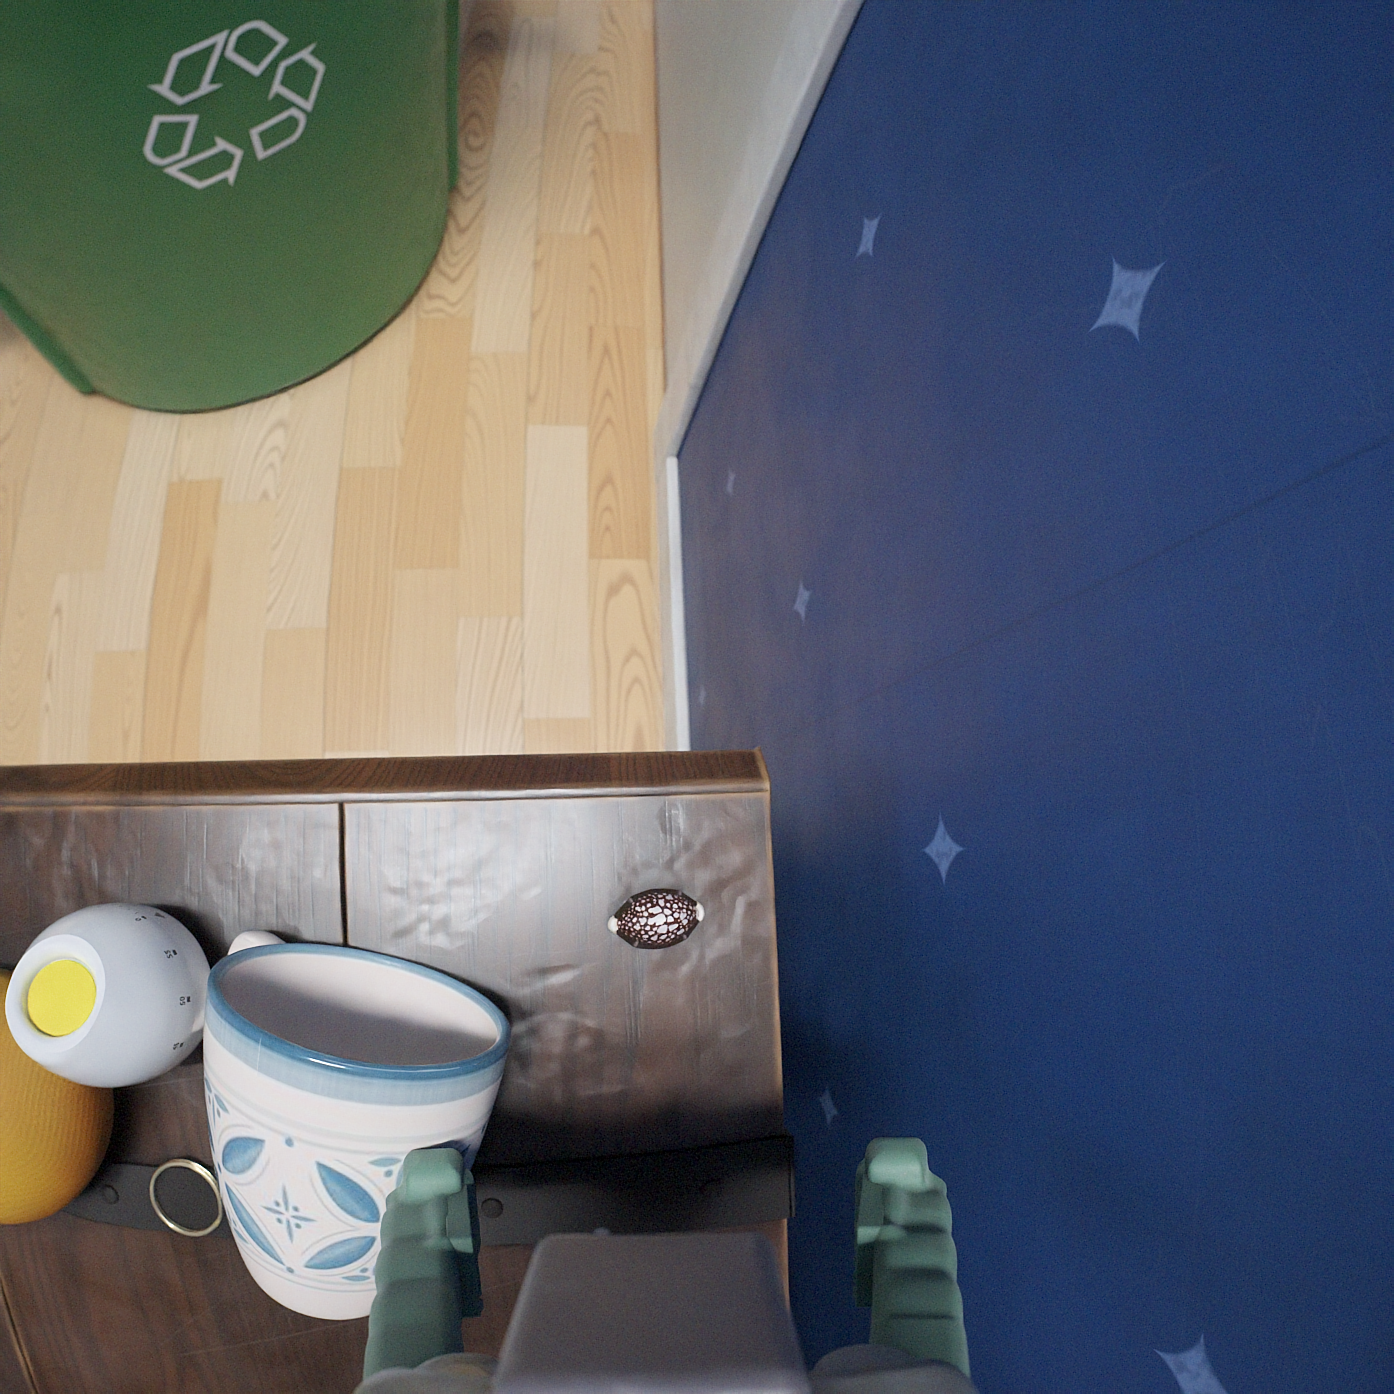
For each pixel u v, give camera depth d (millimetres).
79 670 685
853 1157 357
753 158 430
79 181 378
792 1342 71
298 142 471
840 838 377
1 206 369
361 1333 238
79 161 360
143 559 713
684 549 747
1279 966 134
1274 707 137
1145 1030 173
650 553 827
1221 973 150
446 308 815
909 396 289
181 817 251
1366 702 115
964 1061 260
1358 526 113
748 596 529
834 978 385
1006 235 212
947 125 234
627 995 276
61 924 186
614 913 279
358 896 261
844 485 359
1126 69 144
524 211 851
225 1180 180
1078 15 154
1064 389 197
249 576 737
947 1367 88
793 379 422
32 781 244
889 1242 150
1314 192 105
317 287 643
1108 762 191
